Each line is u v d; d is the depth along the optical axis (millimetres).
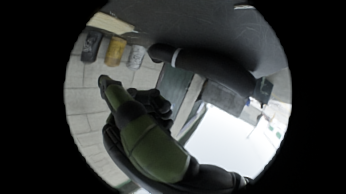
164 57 217
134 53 347
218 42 107
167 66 851
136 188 1108
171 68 926
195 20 75
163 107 70
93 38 123
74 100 173
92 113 326
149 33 165
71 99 148
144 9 64
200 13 58
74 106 174
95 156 310
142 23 112
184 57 187
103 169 371
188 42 162
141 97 73
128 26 113
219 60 131
